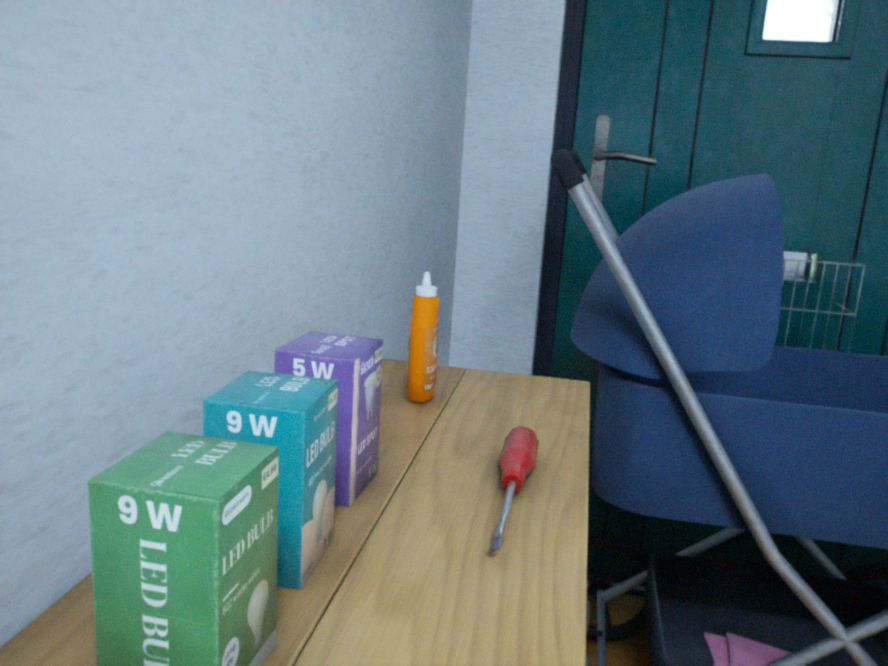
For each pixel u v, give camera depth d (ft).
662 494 3.793
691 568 5.139
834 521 3.667
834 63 5.243
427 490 2.018
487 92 5.470
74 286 1.449
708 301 3.568
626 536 6.244
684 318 3.598
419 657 1.364
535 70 5.380
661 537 6.192
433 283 4.988
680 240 3.699
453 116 5.083
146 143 1.634
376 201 3.450
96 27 1.435
